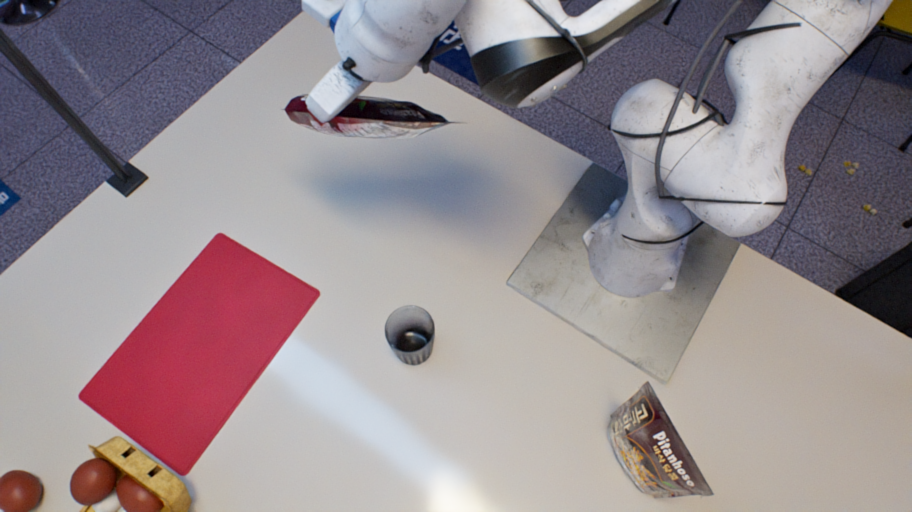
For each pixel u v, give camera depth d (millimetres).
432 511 870
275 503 873
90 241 1077
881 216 2000
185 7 2461
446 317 1013
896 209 2014
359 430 924
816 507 872
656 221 822
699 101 705
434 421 931
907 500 876
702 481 707
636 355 966
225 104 1230
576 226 1079
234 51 2341
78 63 2312
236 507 870
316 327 1003
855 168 2086
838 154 2122
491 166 1159
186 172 1150
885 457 906
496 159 1167
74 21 2424
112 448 789
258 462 900
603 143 2136
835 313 1019
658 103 722
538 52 485
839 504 874
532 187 1137
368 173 1150
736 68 660
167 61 2316
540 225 1098
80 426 922
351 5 508
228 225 1095
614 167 2087
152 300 1024
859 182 2065
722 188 682
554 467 900
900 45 2388
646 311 1002
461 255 1068
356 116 683
